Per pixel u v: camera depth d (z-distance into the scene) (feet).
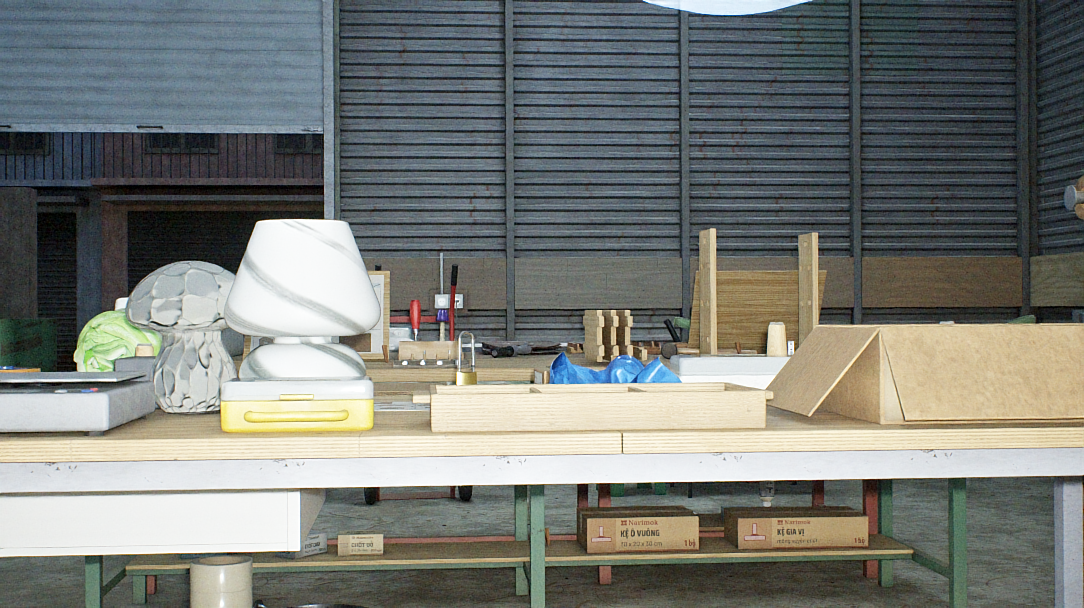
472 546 14.731
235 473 5.322
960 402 5.385
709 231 13.466
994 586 15.455
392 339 27.924
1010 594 15.019
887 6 29.630
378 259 28.367
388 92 28.730
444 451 5.227
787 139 29.450
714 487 24.166
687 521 14.367
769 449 5.334
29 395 5.232
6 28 27.528
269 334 5.941
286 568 13.987
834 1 29.456
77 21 27.671
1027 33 29.563
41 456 5.101
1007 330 5.639
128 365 6.703
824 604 14.561
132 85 27.693
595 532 14.266
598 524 14.271
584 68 29.083
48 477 5.263
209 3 27.908
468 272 28.523
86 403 5.244
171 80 27.767
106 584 13.020
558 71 29.037
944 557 17.267
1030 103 29.738
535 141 28.910
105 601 14.905
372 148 28.697
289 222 5.988
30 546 6.628
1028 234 29.544
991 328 5.640
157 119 27.757
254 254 6.004
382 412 6.427
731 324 16.156
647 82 29.191
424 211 28.772
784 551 14.327
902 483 24.580
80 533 6.648
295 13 28.061
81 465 5.273
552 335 28.995
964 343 5.580
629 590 15.341
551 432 5.329
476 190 28.873
